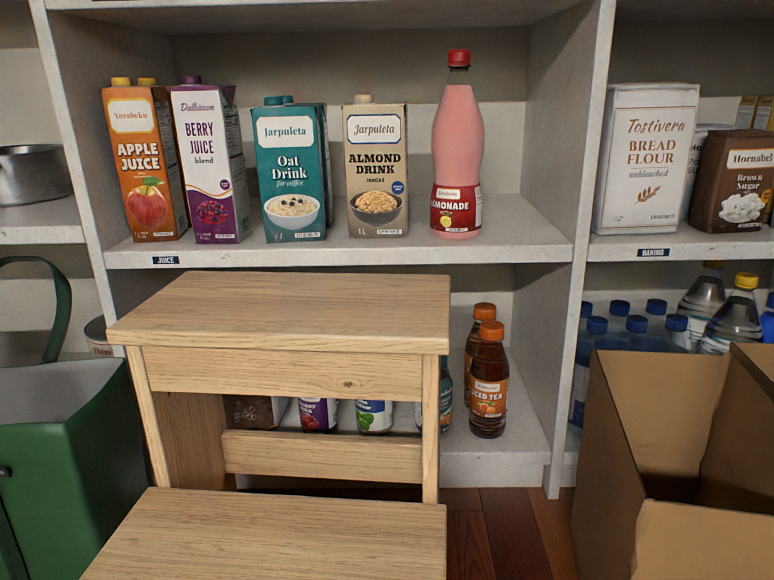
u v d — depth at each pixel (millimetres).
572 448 885
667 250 747
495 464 888
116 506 749
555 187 839
